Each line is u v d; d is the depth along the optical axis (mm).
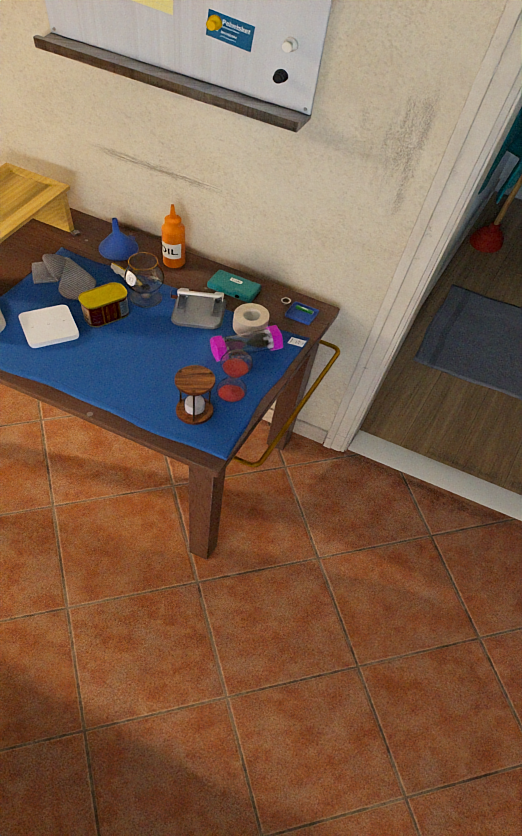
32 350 1484
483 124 1112
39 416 2247
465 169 1194
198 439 1384
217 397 1449
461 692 1838
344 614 1939
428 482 2216
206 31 1197
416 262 1422
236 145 1390
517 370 2520
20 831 1579
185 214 1634
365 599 1969
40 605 1886
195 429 1396
